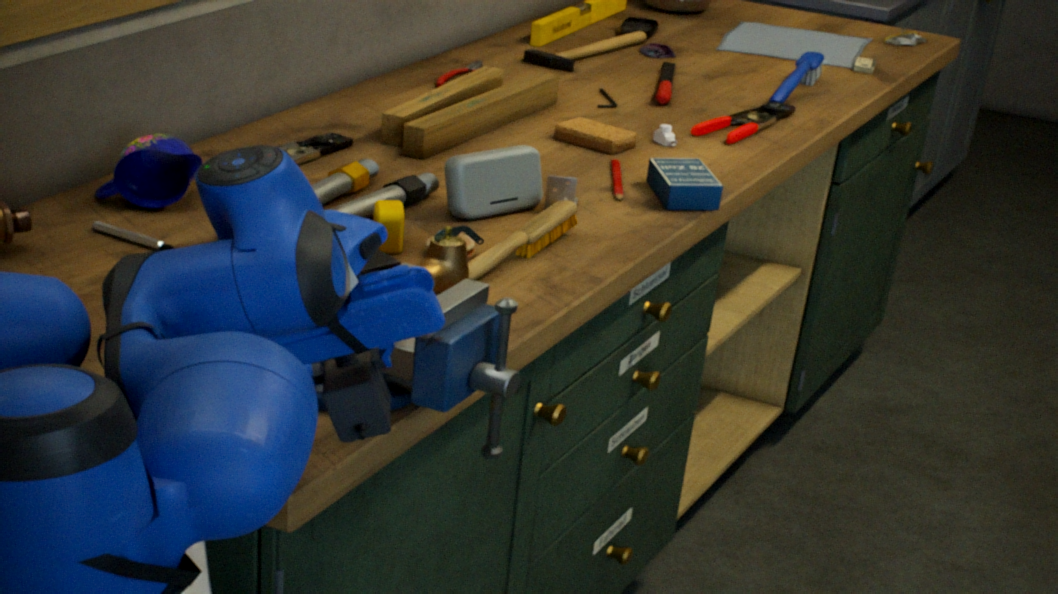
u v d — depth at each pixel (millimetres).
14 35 2040
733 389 3340
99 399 918
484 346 1690
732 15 3463
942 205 4829
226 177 1301
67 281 1965
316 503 1593
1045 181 5107
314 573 1695
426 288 1483
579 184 2416
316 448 1638
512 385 1678
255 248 1281
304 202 1334
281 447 1011
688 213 2337
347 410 1504
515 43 3125
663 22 3363
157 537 976
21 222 2007
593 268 2123
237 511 992
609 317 2208
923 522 3138
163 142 2185
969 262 4419
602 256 2163
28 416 894
